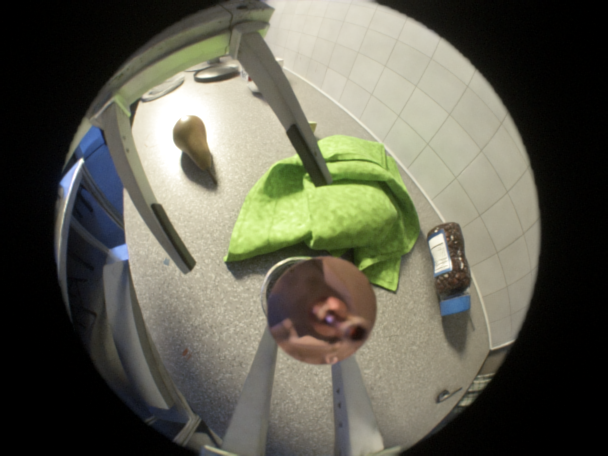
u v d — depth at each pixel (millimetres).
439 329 267
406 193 312
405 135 384
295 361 217
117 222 668
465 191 302
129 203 259
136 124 349
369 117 448
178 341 196
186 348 195
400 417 180
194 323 213
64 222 215
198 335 207
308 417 179
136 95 62
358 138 410
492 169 217
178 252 69
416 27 138
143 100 410
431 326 267
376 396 203
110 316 599
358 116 478
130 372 495
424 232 354
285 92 72
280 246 264
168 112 382
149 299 209
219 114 397
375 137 464
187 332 205
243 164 337
